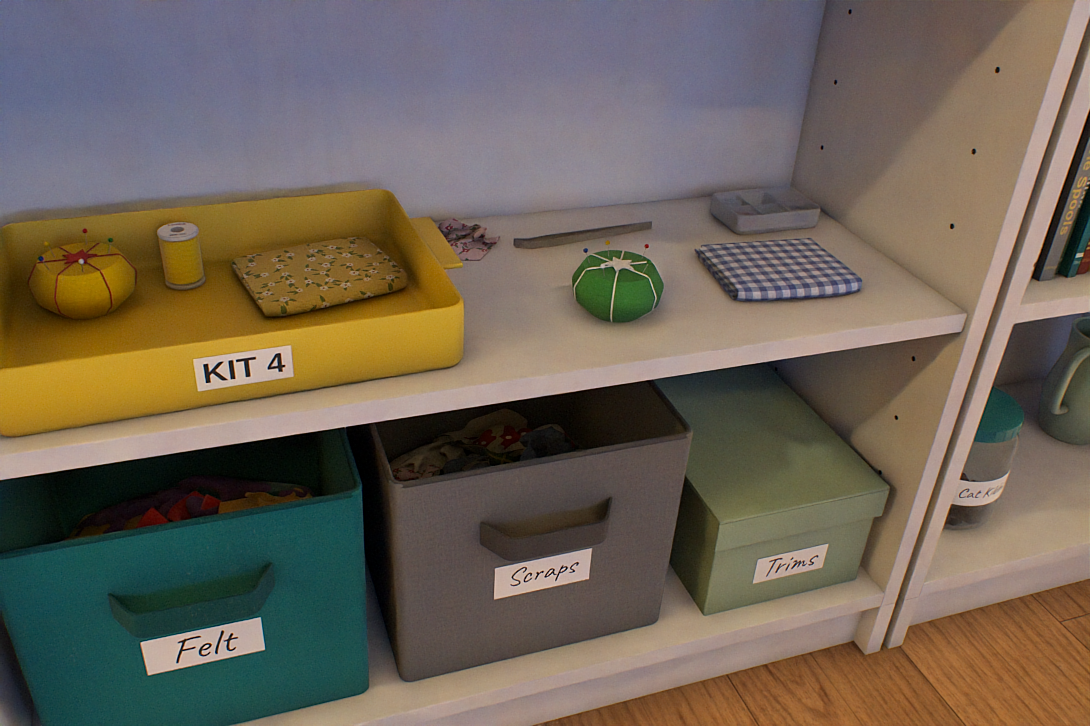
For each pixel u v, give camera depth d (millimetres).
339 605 765
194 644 736
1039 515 1079
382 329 654
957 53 780
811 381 1036
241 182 829
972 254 794
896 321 787
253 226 811
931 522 930
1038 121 717
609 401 956
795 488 904
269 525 702
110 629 703
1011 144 741
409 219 785
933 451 875
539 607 845
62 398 596
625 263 760
